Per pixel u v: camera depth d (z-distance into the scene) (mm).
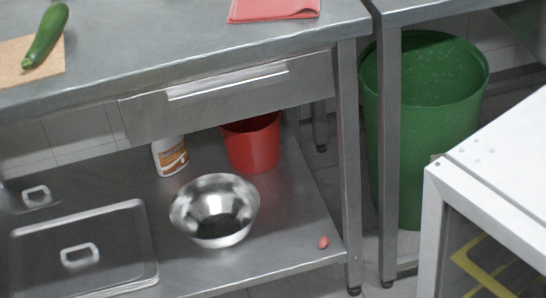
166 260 1913
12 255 1934
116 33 1447
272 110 1529
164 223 2014
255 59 1396
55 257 1912
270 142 2068
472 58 2003
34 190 2116
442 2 1427
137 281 1840
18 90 1335
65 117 2189
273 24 1413
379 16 1424
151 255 1901
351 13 1418
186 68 1367
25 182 2192
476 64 1991
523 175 1110
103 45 1419
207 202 2022
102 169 2204
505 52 2505
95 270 1868
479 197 1085
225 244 1860
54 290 1827
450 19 2350
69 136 2236
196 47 1379
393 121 1622
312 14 1415
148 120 1459
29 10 1565
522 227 1032
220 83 1438
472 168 1133
